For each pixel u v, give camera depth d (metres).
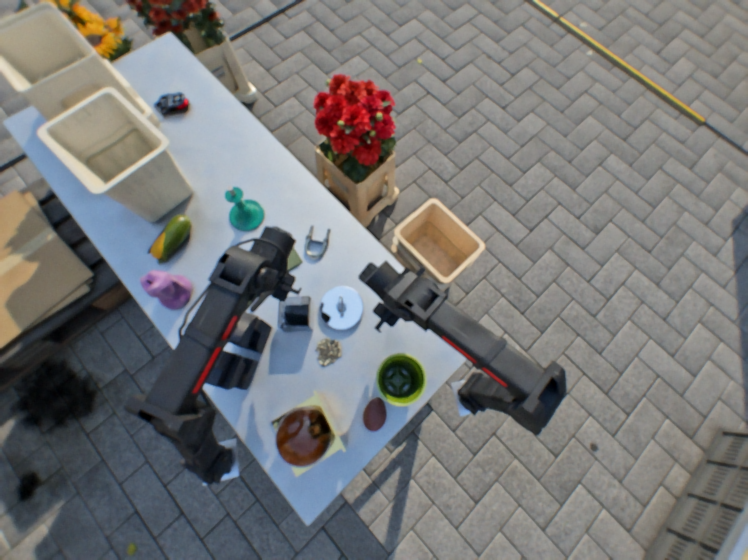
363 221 1.632
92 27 1.254
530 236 1.710
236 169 1.155
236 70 1.709
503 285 1.625
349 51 2.033
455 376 1.485
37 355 1.378
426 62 2.035
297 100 1.910
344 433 0.920
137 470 1.323
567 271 1.662
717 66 2.139
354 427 0.926
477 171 1.816
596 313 1.607
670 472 1.408
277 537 1.274
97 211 1.084
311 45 2.034
